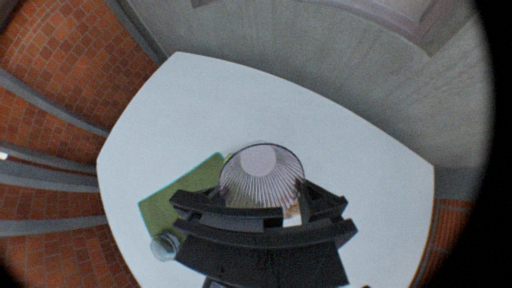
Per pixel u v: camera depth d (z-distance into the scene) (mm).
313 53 298
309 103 327
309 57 324
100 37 933
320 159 227
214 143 361
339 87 296
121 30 1172
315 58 306
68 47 551
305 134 284
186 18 571
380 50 94
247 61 606
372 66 138
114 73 1413
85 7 495
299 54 348
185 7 484
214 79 518
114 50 1239
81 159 1077
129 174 372
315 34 240
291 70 441
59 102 629
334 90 325
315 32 235
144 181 339
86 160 1187
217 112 421
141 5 660
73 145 918
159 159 380
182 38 825
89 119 1200
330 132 252
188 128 420
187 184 302
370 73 155
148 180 339
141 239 181
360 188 117
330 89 340
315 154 241
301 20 239
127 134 518
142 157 406
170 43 1065
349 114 244
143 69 1887
